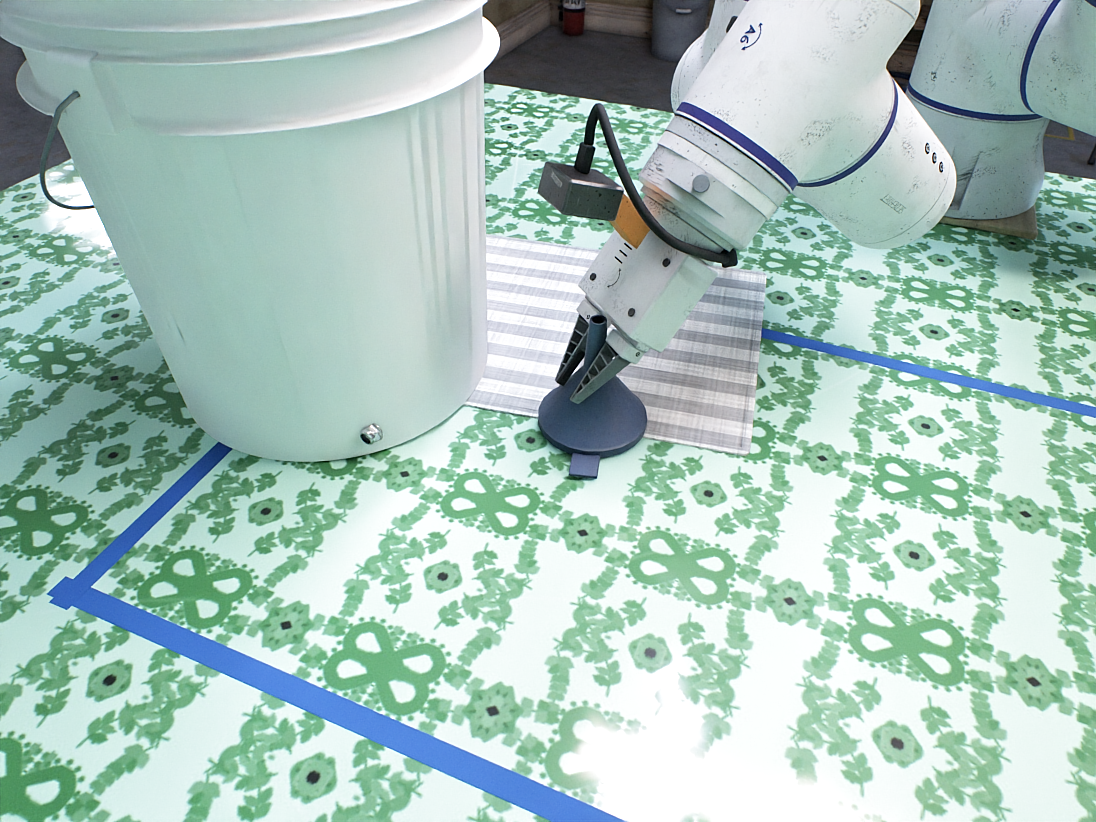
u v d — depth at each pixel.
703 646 0.495
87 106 0.419
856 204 0.600
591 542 0.557
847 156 0.551
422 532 0.562
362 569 0.537
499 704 0.464
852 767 0.438
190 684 0.472
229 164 0.444
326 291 0.512
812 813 0.419
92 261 0.840
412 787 0.427
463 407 0.666
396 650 0.491
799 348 0.734
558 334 0.743
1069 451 0.632
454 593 0.523
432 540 0.557
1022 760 0.442
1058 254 0.870
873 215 0.614
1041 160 0.908
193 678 0.475
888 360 0.721
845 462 0.620
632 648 0.493
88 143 0.461
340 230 0.488
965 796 0.427
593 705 0.464
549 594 0.523
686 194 0.527
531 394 0.676
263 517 0.572
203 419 0.621
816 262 0.852
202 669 0.480
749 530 0.567
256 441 0.604
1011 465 0.619
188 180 0.452
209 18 0.393
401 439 0.626
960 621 0.510
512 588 0.527
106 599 0.517
